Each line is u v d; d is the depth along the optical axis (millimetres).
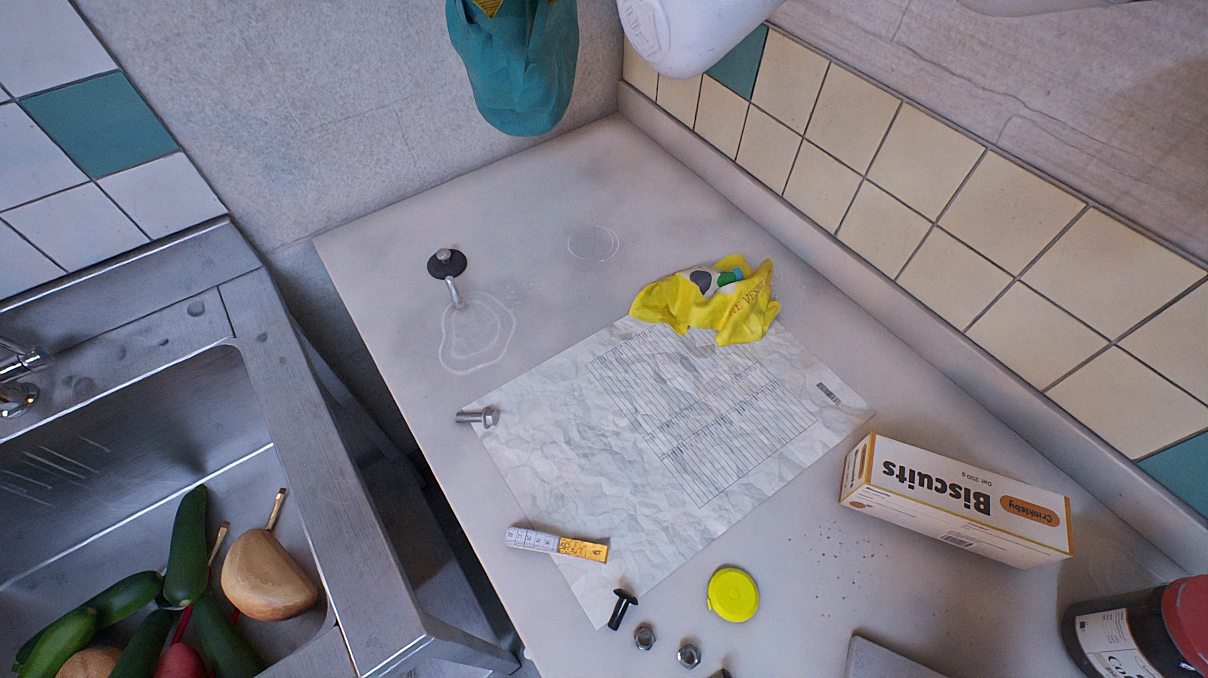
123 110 577
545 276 768
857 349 689
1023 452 606
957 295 606
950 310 623
